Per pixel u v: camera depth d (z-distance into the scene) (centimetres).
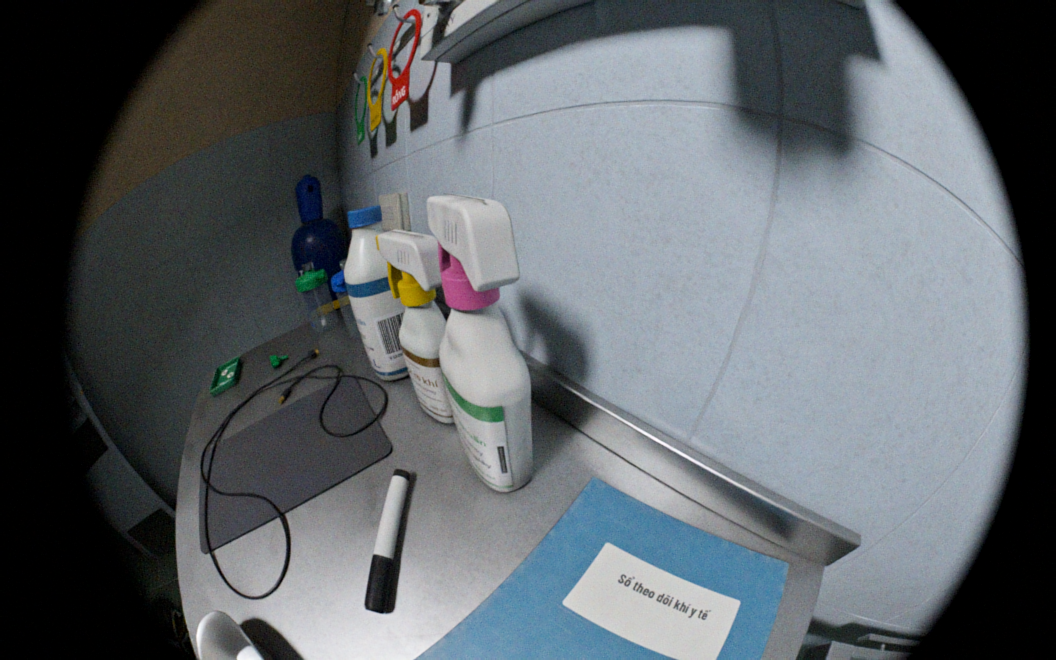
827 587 10.6
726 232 13.6
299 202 64.8
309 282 38.4
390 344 31.7
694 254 15.6
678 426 21.3
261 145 54.0
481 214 11.7
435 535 18.2
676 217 15.5
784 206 10.4
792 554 13.3
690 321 17.6
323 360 37.5
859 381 9.4
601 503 20.1
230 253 62.1
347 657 6.9
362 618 10.4
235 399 26.4
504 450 18.6
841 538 9.6
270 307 85.9
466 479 23.4
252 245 69.9
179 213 33.4
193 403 56.4
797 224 10.2
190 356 53.9
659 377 21.1
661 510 20.5
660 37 9.6
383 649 8.7
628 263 19.4
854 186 6.7
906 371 6.5
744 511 16.9
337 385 32.3
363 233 26.4
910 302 5.7
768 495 15.4
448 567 16.0
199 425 19.4
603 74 13.6
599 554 16.3
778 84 7.0
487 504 21.3
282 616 7.1
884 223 5.9
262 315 83.5
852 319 9.2
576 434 28.6
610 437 25.8
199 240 46.9
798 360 12.6
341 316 51.1
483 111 22.3
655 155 14.5
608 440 26.2
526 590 14.0
